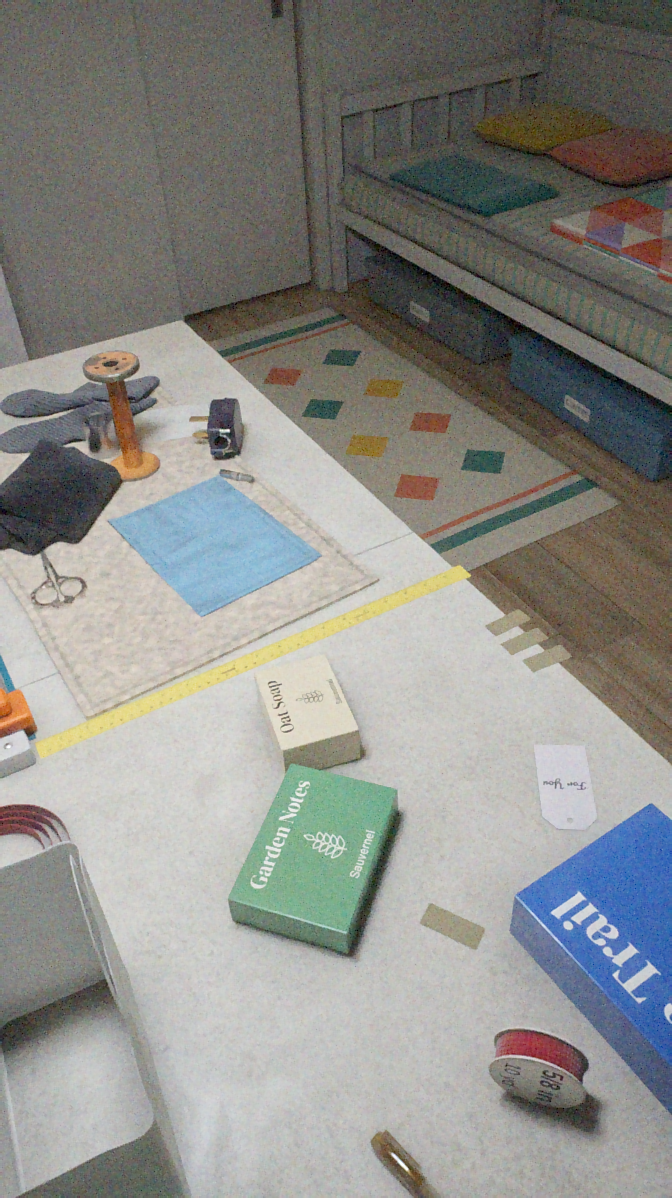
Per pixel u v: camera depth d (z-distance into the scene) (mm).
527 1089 596
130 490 1163
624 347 2557
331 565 1029
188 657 930
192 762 833
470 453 2841
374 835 729
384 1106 610
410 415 3033
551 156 3401
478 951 685
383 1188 575
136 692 897
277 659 927
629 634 2215
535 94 3832
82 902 468
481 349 3240
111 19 2957
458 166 3318
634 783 791
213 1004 666
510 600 2330
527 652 916
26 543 1076
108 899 734
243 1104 615
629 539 2489
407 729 849
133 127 3159
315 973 679
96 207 3242
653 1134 590
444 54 3542
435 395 3116
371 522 1092
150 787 815
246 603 988
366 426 2996
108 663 930
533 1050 576
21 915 604
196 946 700
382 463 2826
